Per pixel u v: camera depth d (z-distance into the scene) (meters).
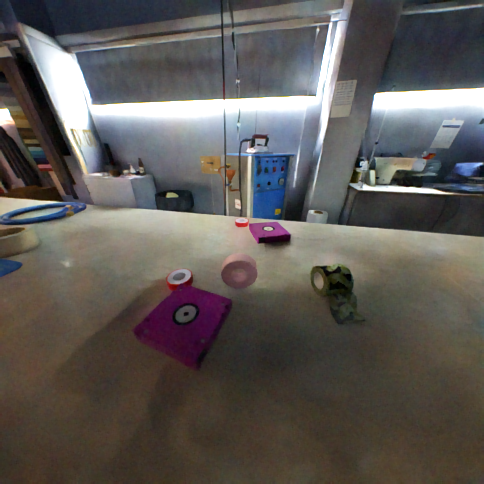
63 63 1.789
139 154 2.212
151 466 0.144
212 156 2.023
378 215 1.434
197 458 0.148
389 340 0.242
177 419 0.169
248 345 0.234
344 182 1.519
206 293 0.289
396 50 1.330
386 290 0.329
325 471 0.143
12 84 1.649
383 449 0.153
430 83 1.371
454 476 0.141
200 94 1.721
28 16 1.522
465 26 1.209
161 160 2.190
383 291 0.326
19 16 1.472
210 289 0.326
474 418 0.172
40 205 0.742
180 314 0.253
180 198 1.949
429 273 0.375
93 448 0.152
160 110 1.916
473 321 0.270
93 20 1.598
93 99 1.952
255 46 1.475
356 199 1.410
